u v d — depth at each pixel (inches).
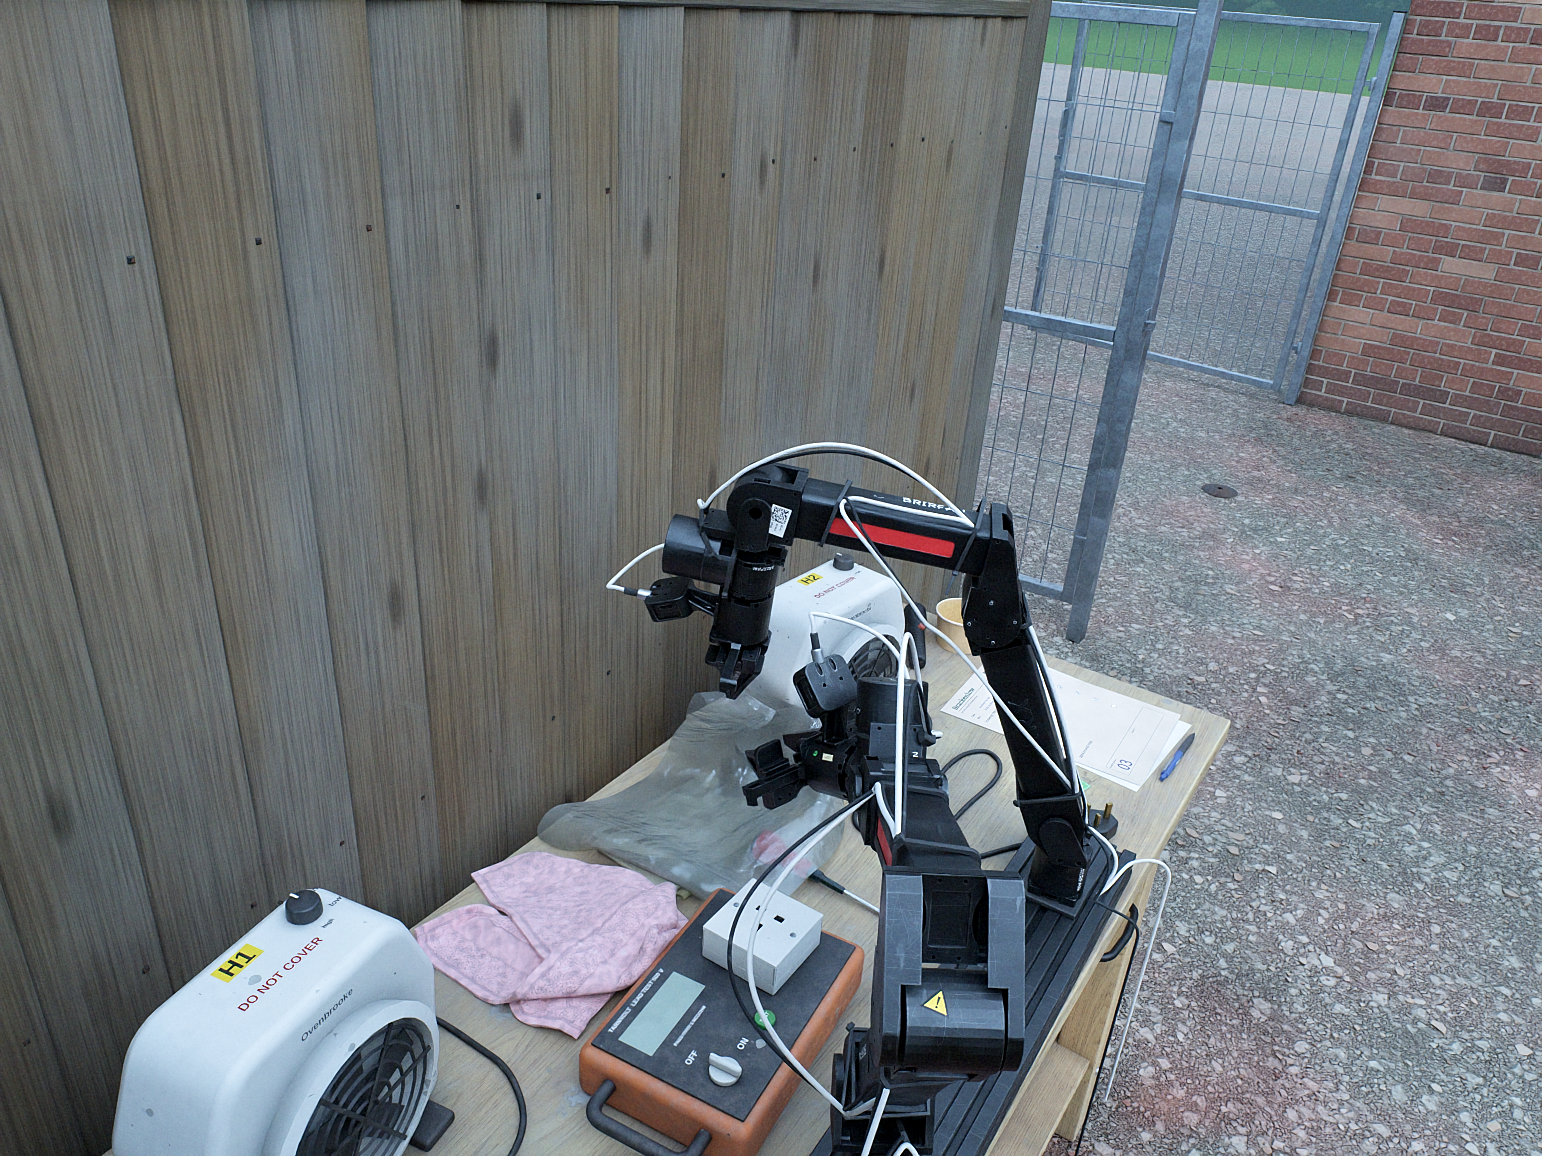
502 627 51.35
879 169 66.53
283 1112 32.95
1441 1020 94.03
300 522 40.34
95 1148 41.47
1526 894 108.50
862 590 58.32
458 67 39.96
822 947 46.24
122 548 35.30
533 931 47.85
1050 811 48.18
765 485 43.59
